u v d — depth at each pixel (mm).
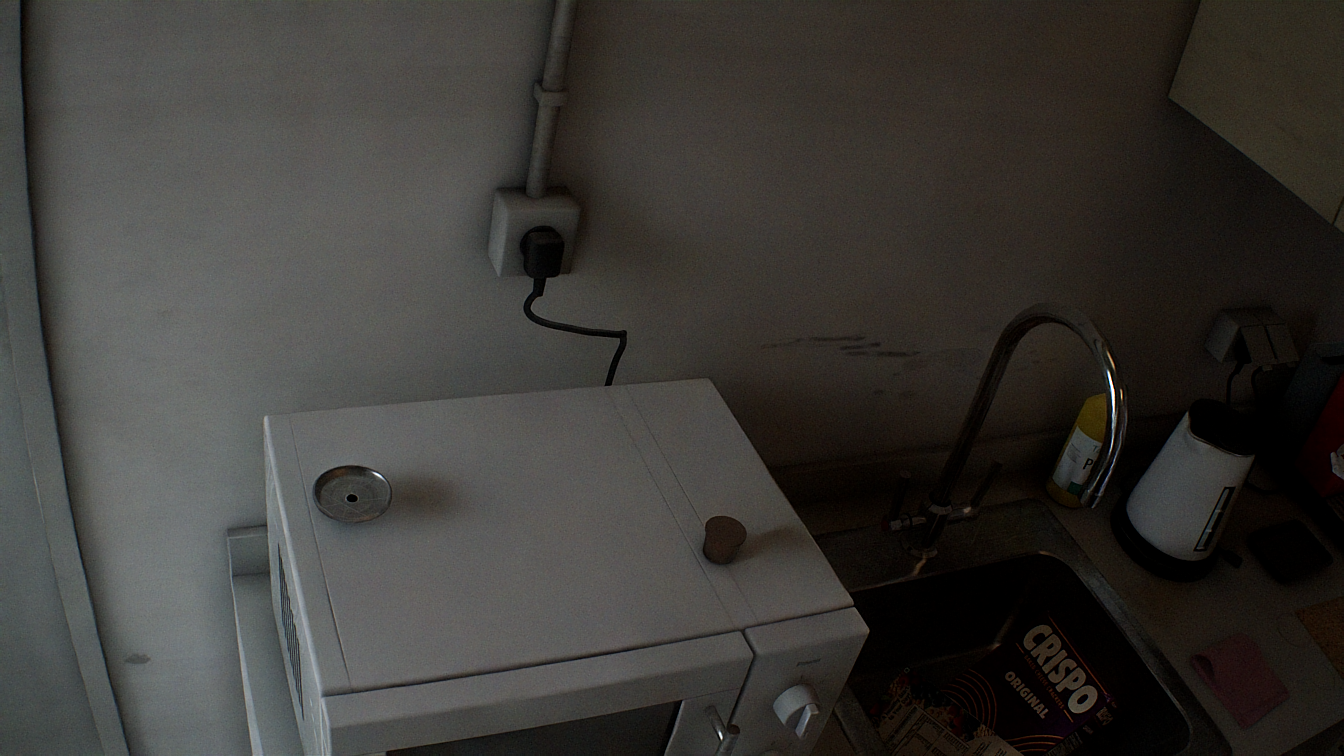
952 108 1202
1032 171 1305
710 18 1031
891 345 1400
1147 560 1519
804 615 970
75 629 1175
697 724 957
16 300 916
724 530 987
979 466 1606
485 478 1024
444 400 1099
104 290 963
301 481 973
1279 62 1135
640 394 1166
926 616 1491
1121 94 1281
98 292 961
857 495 1536
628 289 1196
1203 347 1685
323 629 851
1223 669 1363
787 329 1317
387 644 854
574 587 941
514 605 912
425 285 1099
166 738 1360
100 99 853
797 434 1436
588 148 1073
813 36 1083
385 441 1036
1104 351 1134
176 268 981
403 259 1072
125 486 1102
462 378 1187
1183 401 1757
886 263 1310
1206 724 1298
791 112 1131
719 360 1307
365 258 1055
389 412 1069
